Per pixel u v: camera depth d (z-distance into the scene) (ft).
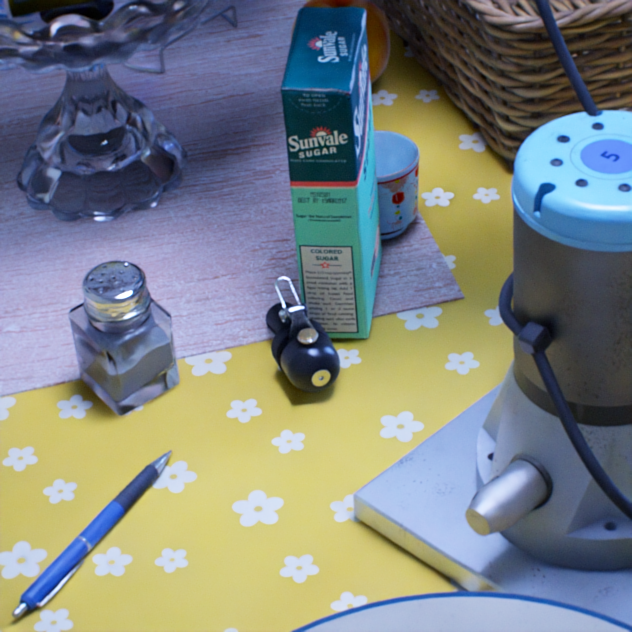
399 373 3.513
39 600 3.088
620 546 2.967
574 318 2.769
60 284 3.794
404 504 3.156
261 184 4.027
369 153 3.472
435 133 4.150
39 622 3.071
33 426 3.463
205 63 4.448
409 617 2.680
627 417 2.878
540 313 2.812
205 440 3.402
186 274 3.791
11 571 3.169
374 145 3.631
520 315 2.876
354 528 3.199
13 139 4.242
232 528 3.219
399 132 4.163
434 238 3.841
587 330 2.773
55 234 3.934
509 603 2.672
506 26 3.713
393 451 3.345
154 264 3.825
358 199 3.377
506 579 3.002
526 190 2.716
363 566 3.127
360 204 3.395
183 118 4.259
